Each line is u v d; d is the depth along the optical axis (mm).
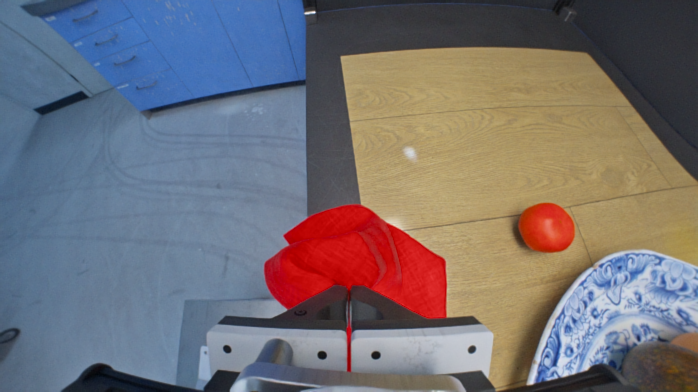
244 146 1363
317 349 59
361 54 404
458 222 258
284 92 1545
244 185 1243
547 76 357
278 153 1319
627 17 328
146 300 1003
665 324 170
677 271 173
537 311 209
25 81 1522
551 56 383
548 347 164
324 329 64
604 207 248
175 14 954
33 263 1122
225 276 1036
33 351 893
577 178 269
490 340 58
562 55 385
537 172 277
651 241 220
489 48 396
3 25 1172
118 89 1267
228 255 1079
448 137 310
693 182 248
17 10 1122
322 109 350
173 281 1038
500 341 202
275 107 1487
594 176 268
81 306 995
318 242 154
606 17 364
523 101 332
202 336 515
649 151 277
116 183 1333
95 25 885
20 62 1384
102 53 1027
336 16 477
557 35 420
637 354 139
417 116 330
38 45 1308
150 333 934
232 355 60
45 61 1419
